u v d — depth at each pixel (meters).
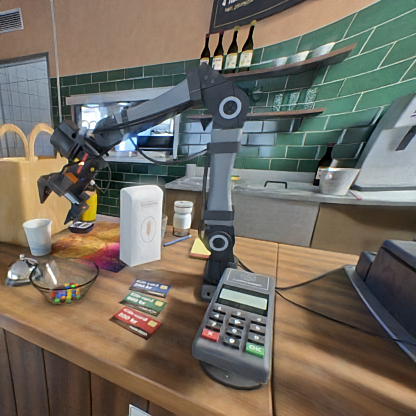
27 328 0.503
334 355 0.440
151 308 0.546
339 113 2.008
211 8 2.205
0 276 0.672
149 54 2.517
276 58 2.084
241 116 0.493
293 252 0.816
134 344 0.452
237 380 0.379
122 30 2.579
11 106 4.077
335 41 1.956
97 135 0.601
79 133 0.614
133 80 2.656
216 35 2.226
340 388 0.391
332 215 1.692
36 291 0.607
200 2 2.231
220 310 0.395
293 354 0.435
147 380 0.388
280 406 0.355
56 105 3.183
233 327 0.366
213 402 0.355
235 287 0.462
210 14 2.215
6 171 0.795
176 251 0.820
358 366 0.428
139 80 2.626
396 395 0.401
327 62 1.895
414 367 0.448
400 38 1.880
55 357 0.572
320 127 2.064
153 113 0.506
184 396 0.363
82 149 0.663
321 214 1.717
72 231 0.973
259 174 2.329
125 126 0.525
